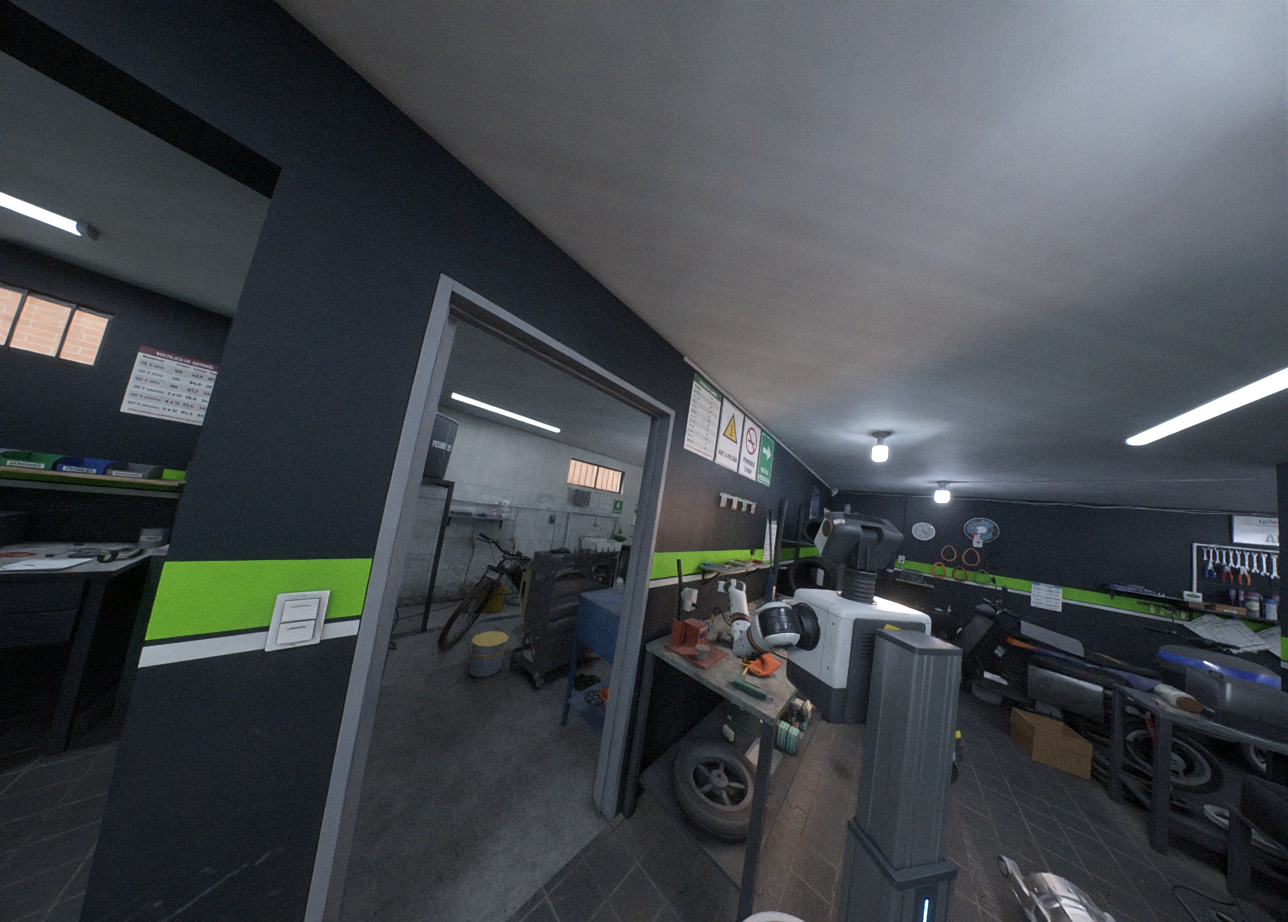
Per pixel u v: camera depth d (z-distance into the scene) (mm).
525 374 2008
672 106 553
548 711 1894
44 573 1083
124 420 1499
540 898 981
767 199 696
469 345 1688
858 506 4720
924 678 529
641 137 609
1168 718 1477
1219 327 816
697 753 1447
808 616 693
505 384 2260
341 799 606
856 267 838
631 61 500
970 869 1258
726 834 1100
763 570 2584
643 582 1368
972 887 1187
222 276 1312
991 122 503
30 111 689
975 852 1336
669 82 520
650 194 724
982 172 575
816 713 2021
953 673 547
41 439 1337
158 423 1577
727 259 882
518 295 838
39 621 1085
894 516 4378
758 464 2329
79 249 1239
